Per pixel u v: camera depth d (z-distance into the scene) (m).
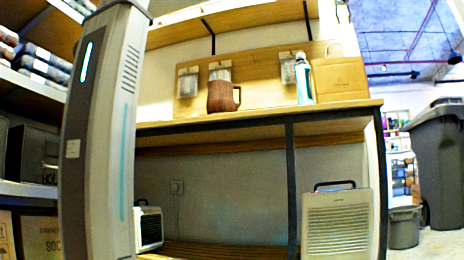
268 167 1.418
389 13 3.698
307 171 1.346
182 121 1.064
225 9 1.451
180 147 1.576
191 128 1.077
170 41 1.775
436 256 1.019
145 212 1.137
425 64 5.363
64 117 0.428
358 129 1.230
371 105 0.845
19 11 0.750
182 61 1.756
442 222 1.499
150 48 1.847
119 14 0.442
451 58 2.604
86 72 0.424
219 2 1.507
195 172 1.547
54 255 0.736
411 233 1.377
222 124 1.037
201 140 1.428
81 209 0.359
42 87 0.754
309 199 0.932
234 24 1.605
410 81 6.554
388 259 1.268
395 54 5.121
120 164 0.411
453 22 3.370
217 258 1.085
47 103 0.934
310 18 1.512
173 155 1.608
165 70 1.788
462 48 3.934
